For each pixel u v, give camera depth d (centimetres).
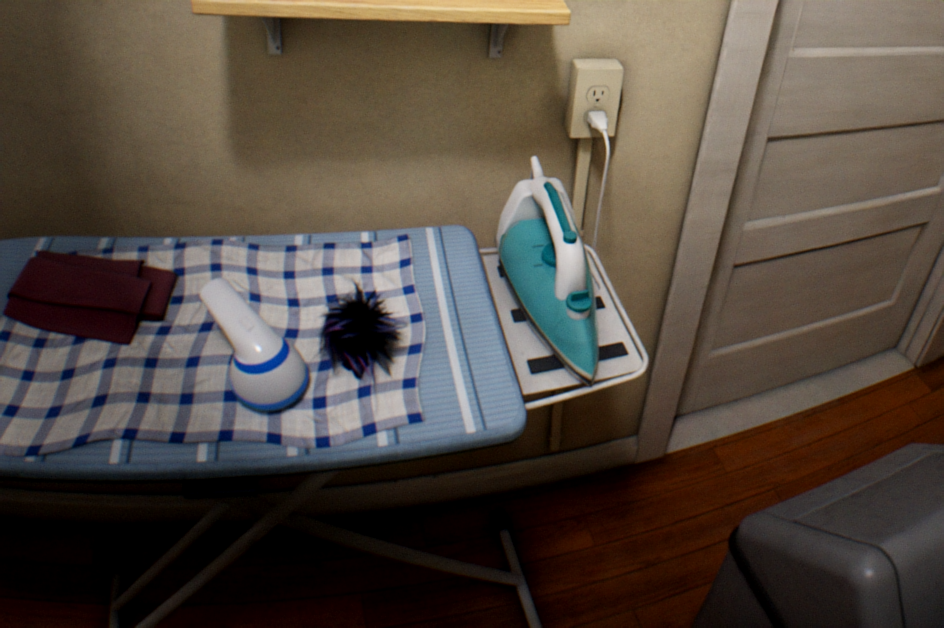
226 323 48.7
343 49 76.1
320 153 78.8
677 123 105.7
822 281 157.8
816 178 141.2
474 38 84.4
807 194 141.8
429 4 66.0
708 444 145.1
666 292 119.4
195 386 47.4
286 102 74.4
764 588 63.6
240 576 78.9
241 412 47.2
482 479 114.2
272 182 76.5
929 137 155.9
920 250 172.8
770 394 164.6
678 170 109.4
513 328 72.0
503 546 105.3
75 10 56.8
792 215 141.8
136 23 61.5
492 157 91.9
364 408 53.3
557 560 106.5
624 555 111.3
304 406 50.8
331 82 76.7
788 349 161.4
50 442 33.8
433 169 87.9
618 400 125.7
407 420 53.7
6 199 56.4
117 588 62.5
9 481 62.2
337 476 98.5
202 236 73.3
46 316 44.5
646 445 133.7
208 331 54.1
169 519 80.6
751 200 132.7
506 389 61.3
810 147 136.5
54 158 59.4
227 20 67.4
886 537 55.6
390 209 86.6
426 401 56.8
